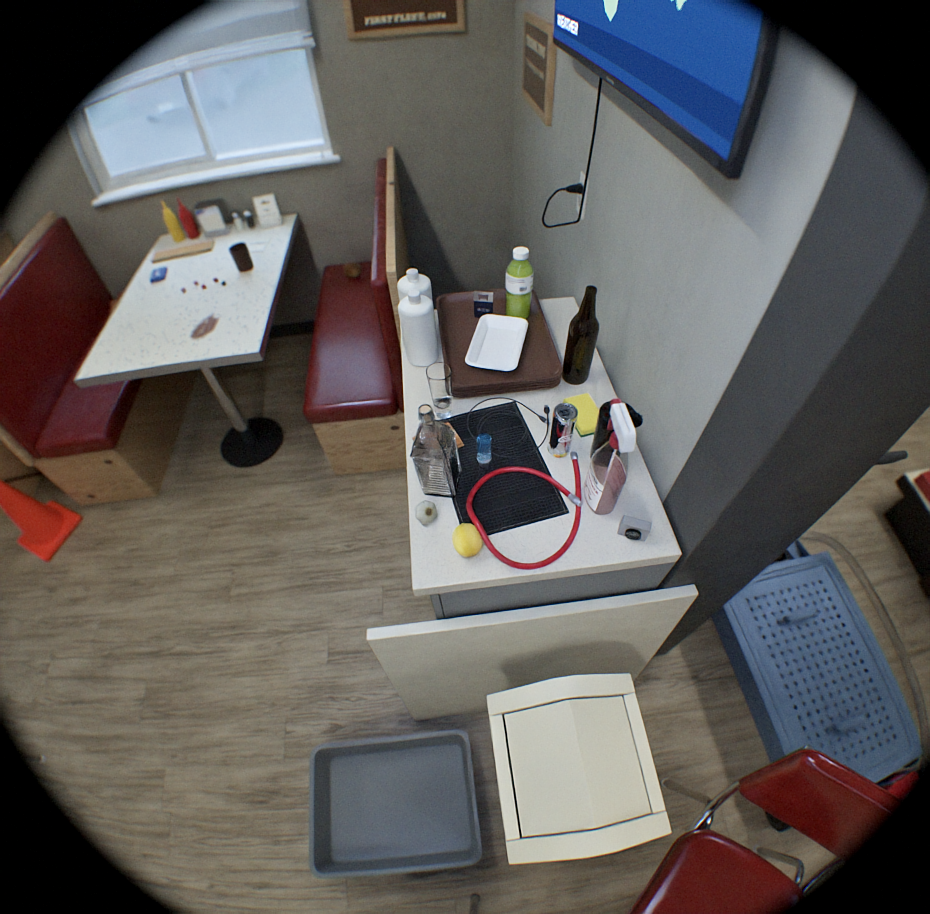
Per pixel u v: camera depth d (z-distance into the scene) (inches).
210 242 81.62
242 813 55.05
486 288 108.46
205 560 76.87
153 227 85.41
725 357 29.08
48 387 74.35
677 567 38.48
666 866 37.66
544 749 37.46
